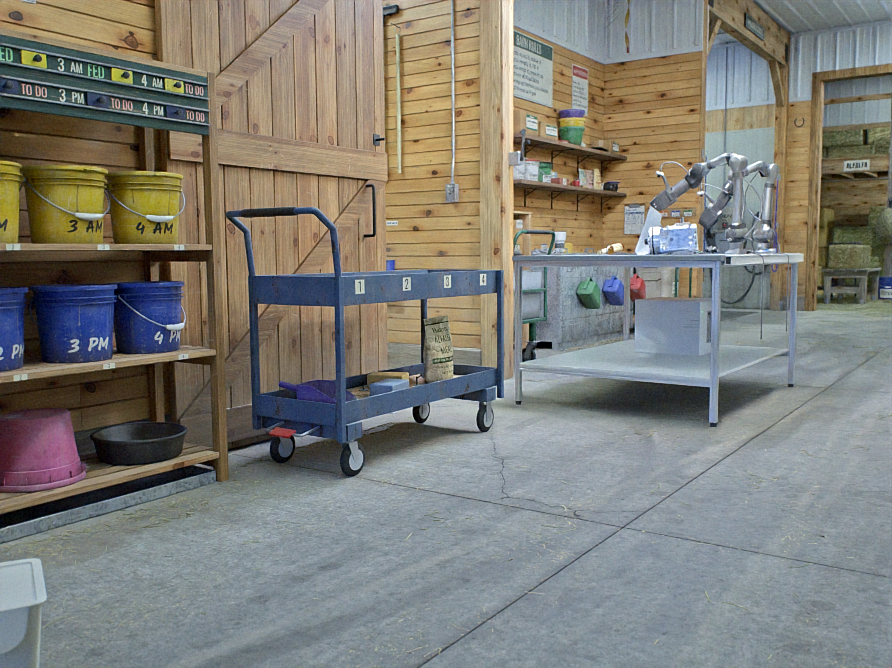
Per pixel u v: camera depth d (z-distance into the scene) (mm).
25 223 2818
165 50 3162
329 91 3901
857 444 3560
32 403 2868
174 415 3288
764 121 11470
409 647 1760
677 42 8458
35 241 2644
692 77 8405
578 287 7226
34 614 1565
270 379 3683
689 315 4766
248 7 3481
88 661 1710
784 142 11217
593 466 3230
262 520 2606
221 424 3035
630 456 3382
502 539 2417
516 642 1779
